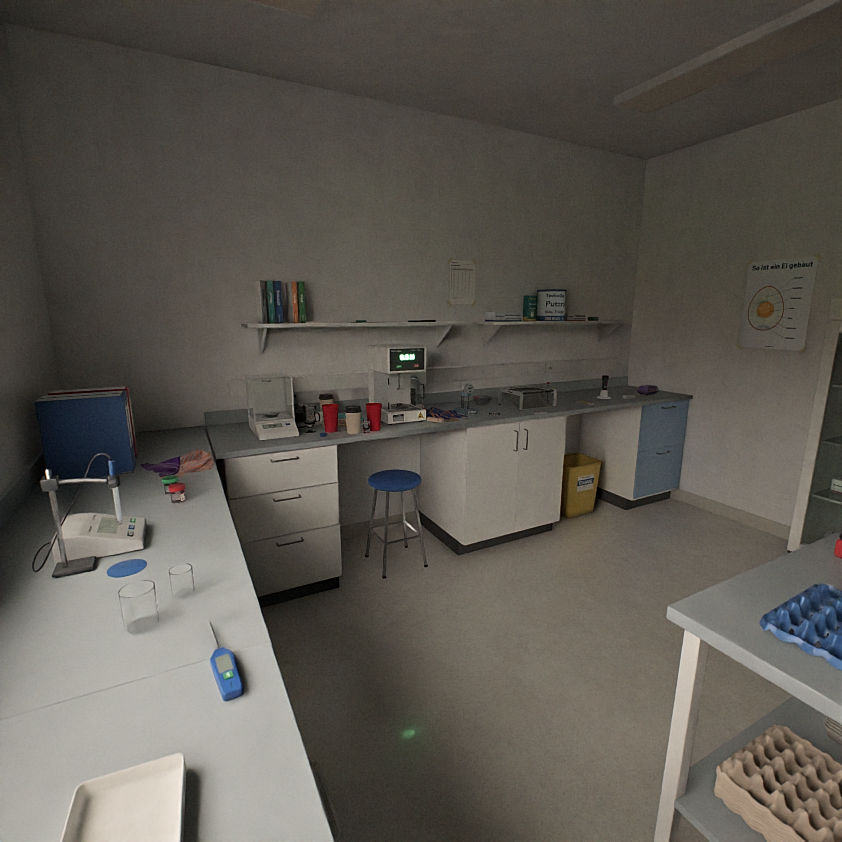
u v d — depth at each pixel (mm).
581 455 3865
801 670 908
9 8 1963
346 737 1752
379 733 1769
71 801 592
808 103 2862
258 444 2355
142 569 1195
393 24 2106
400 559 3038
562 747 1710
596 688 1983
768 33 2072
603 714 1852
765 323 3279
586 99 2844
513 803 1511
